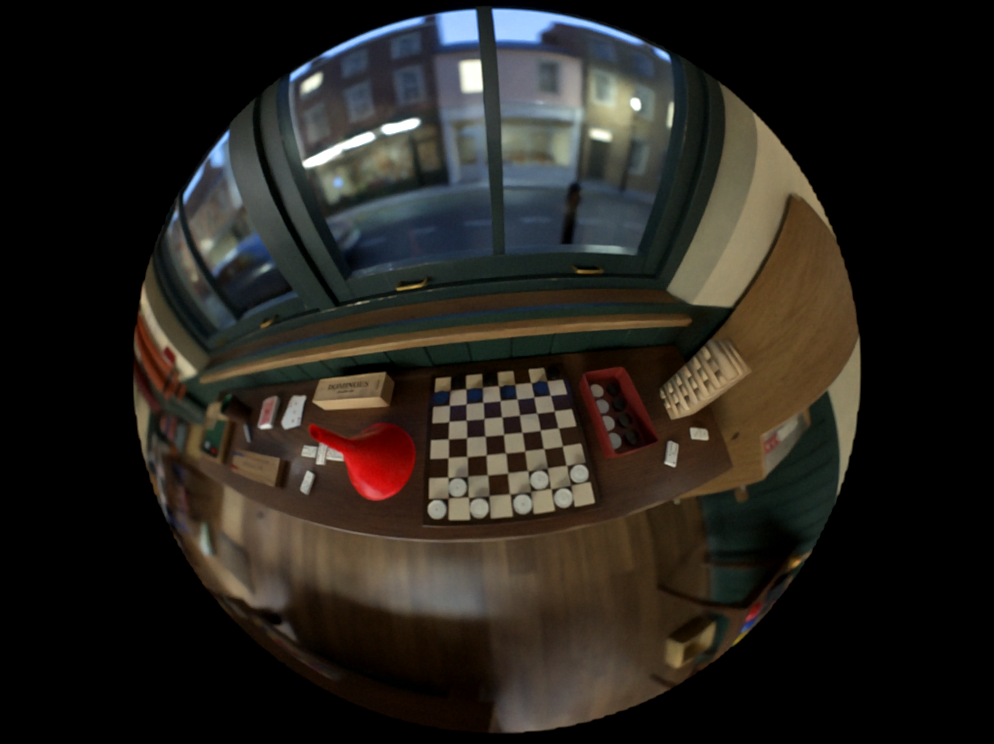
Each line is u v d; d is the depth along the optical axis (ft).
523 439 1.179
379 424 1.295
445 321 1.185
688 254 1.105
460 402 1.337
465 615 2.233
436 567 2.756
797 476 0.853
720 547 1.957
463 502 0.995
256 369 1.202
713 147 0.429
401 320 1.300
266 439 1.214
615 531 2.920
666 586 2.059
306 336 1.306
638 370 1.447
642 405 1.139
